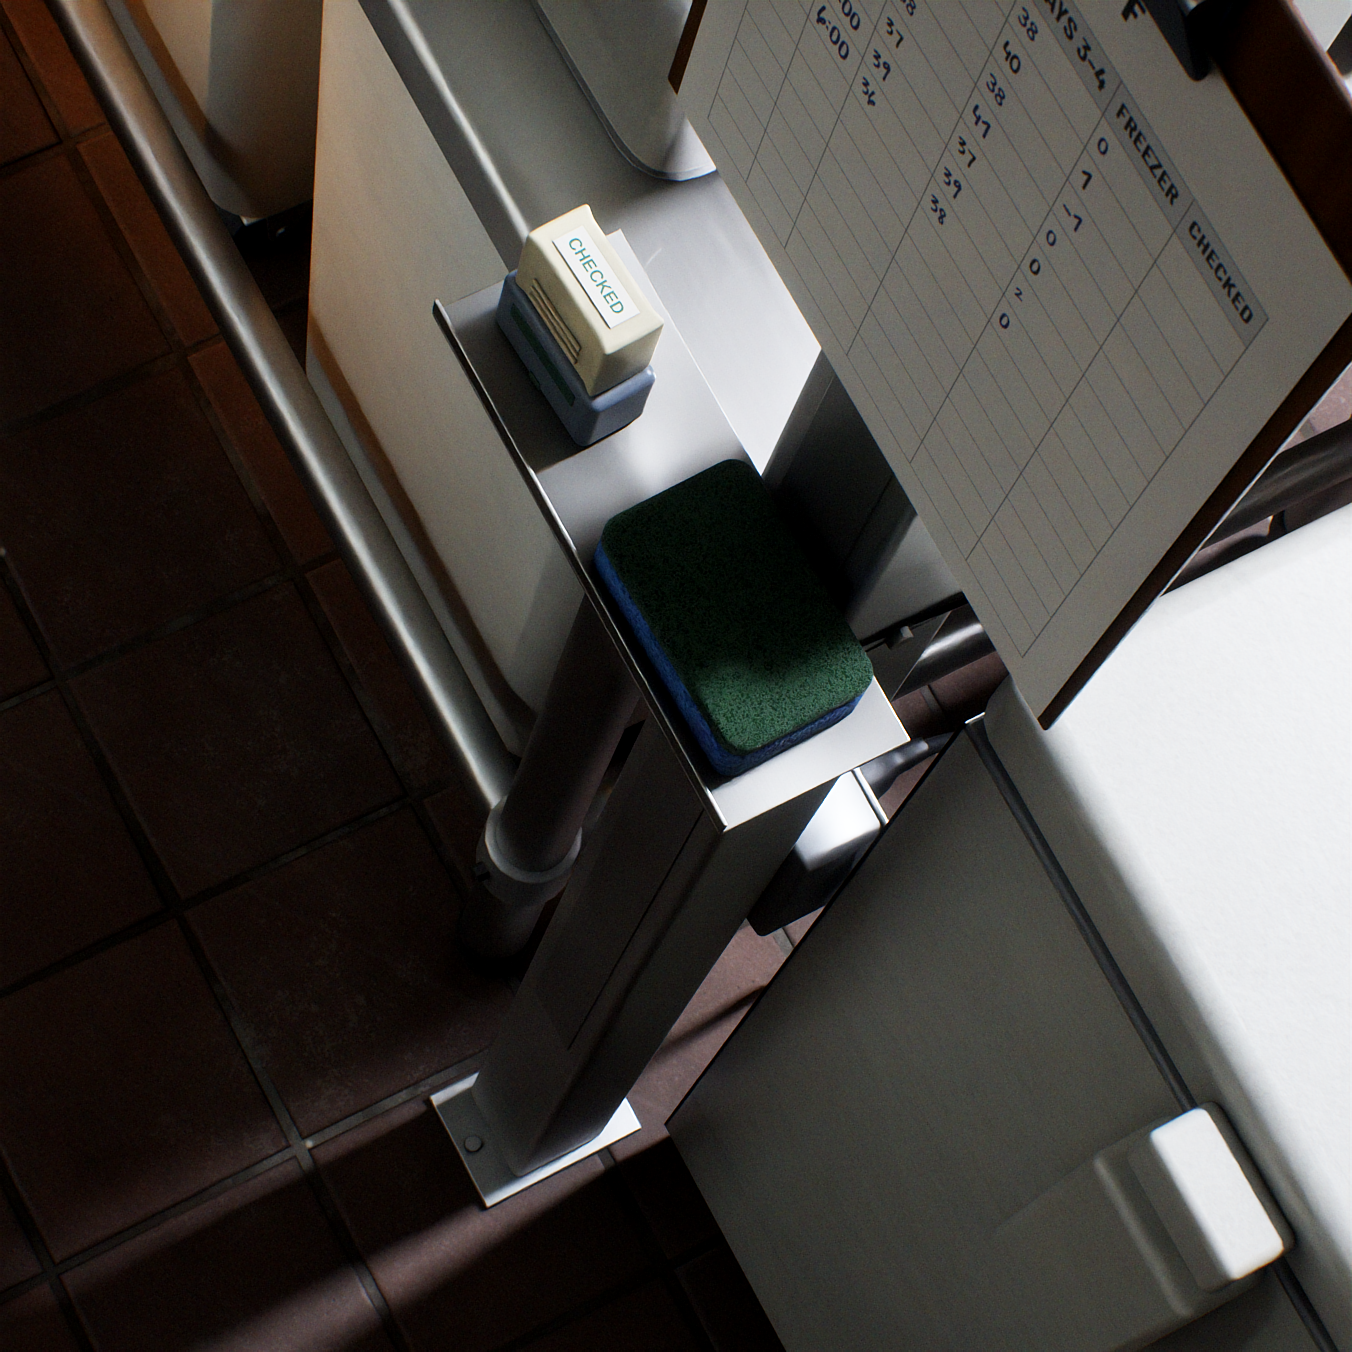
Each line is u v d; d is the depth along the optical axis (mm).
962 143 907
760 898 1616
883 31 921
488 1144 2095
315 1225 2071
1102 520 928
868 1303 1841
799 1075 1776
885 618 1204
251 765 2152
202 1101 2084
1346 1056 1276
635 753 1472
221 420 2219
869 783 1627
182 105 2097
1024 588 992
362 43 1675
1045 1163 1498
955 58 890
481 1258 2080
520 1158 2050
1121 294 863
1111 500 918
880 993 1601
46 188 2250
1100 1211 1338
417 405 1885
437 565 2006
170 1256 2053
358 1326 2057
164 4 2021
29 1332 2029
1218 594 1326
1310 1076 1272
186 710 2156
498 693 2003
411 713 2177
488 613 1941
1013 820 1362
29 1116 2066
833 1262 1868
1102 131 837
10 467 2188
